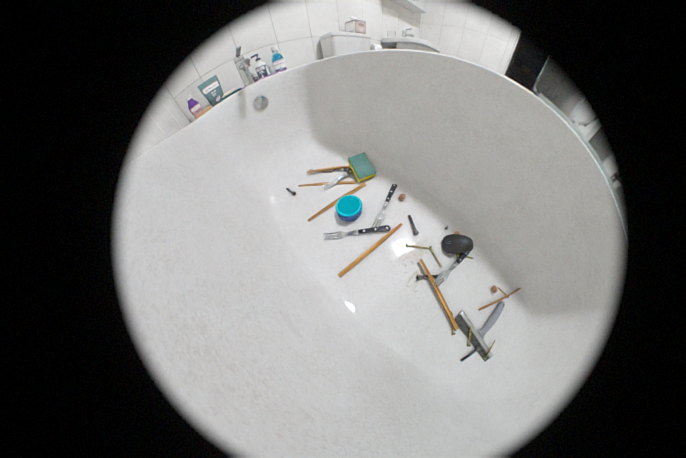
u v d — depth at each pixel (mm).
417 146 358
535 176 144
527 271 265
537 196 163
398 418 80
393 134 379
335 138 529
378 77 223
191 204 89
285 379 69
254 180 404
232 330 68
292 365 91
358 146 508
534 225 203
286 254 312
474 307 296
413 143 359
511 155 170
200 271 71
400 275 342
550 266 181
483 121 167
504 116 121
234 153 296
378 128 395
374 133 422
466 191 340
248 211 284
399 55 135
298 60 304
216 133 187
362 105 344
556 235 145
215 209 150
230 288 101
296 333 142
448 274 324
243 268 147
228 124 216
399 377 184
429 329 285
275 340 104
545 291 199
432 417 89
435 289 310
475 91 124
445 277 324
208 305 60
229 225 173
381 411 86
